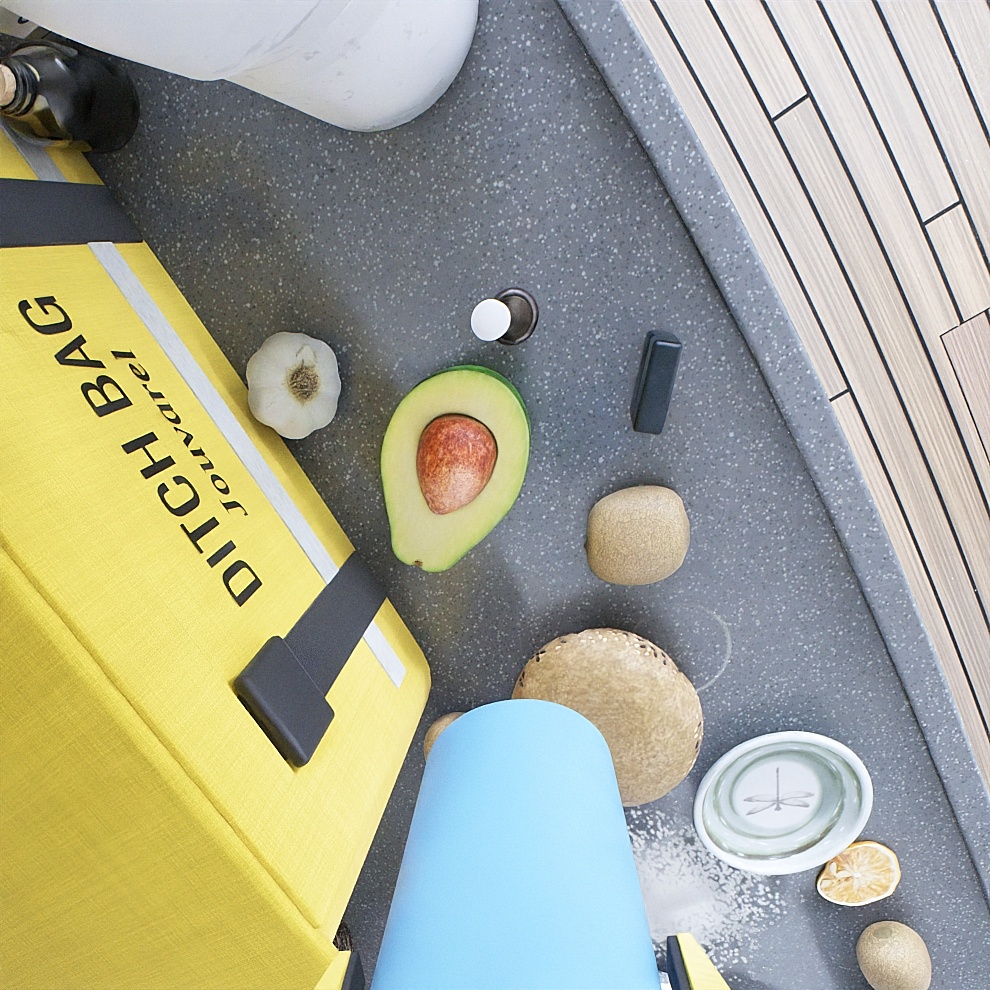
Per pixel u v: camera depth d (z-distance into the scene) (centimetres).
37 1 12.3
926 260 92.1
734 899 53.6
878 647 41.6
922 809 46.1
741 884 52.7
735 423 37.5
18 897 33.2
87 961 34.4
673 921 56.0
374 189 35.7
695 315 35.3
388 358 40.2
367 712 40.4
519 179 34.0
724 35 84.6
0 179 30.7
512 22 30.4
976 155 84.0
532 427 40.3
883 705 43.3
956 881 48.0
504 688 49.4
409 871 18.8
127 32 14.1
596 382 38.2
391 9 22.2
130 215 39.0
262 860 28.8
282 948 30.5
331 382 39.9
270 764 30.8
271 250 38.5
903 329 97.4
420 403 37.4
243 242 38.6
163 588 30.6
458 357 39.2
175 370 37.0
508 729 20.1
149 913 31.5
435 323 38.6
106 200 37.1
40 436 27.8
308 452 44.1
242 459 38.9
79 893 31.9
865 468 108.6
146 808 28.2
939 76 80.6
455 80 32.2
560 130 32.4
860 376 102.2
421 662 48.2
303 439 43.8
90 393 31.0
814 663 43.1
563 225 34.6
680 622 44.0
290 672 34.0
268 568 37.4
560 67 31.0
